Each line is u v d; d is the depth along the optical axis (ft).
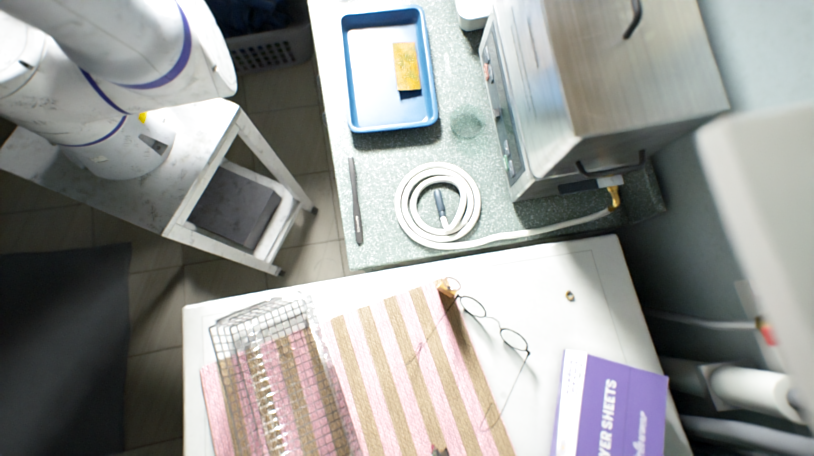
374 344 2.213
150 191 2.896
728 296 2.175
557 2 1.850
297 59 6.018
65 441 5.099
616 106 1.749
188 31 2.056
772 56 1.796
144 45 1.881
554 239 2.898
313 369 2.186
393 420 2.135
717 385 2.053
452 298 2.265
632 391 1.938
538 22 1.905
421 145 2.757
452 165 2.692
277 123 5.986
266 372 2.157
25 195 5.739
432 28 2.938
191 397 2.176
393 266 2.880
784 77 1.762
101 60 1.889
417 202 2.672
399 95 2.818
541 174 2.159
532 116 2.097
